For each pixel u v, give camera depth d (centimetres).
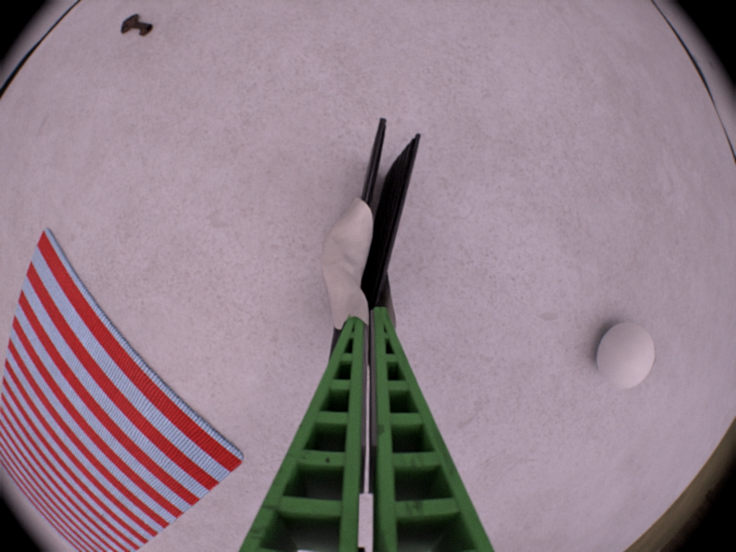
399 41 21.2
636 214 23.5
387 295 14.1
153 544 25.3
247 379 23.4
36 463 23.3
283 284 22.8
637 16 20.9
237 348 23.1
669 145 22.9
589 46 21.5
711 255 24.7
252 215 22.2
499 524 26.3
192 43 20.3
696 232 24.1
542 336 24.1
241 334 23.0
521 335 24.0
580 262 23.6
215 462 23.7
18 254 21.1
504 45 21.4
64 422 22.8
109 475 23.6
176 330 22.8
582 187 23.0
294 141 21.8
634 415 25.9
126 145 21.0
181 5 19.6
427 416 6.0
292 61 21.0
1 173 19.7
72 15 17.9
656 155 23.0
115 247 21.8
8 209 20.4
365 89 21.6
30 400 22.4
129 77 20.2
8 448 23.0
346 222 13.2
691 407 27.1
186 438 23.3
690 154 23.1
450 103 21.9
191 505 24.2
